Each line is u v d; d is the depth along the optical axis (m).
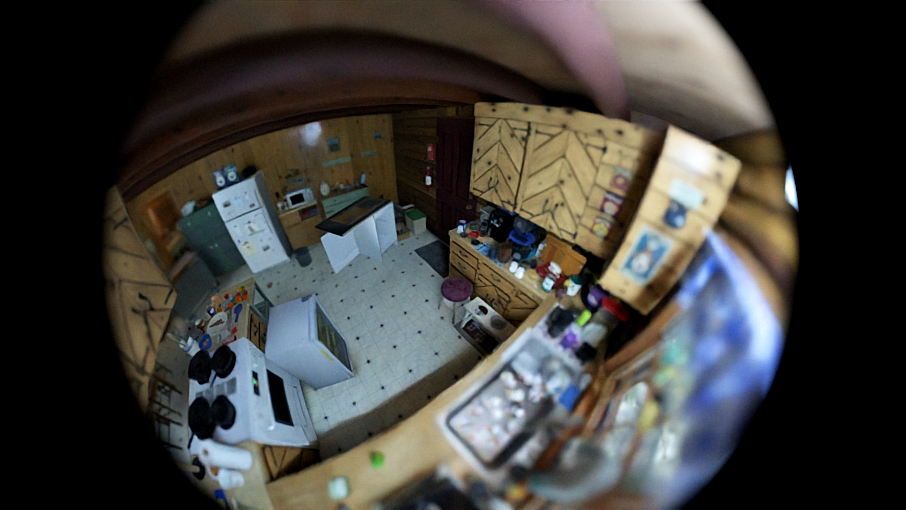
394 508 0.321
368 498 0.372
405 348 1.901
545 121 1.103
